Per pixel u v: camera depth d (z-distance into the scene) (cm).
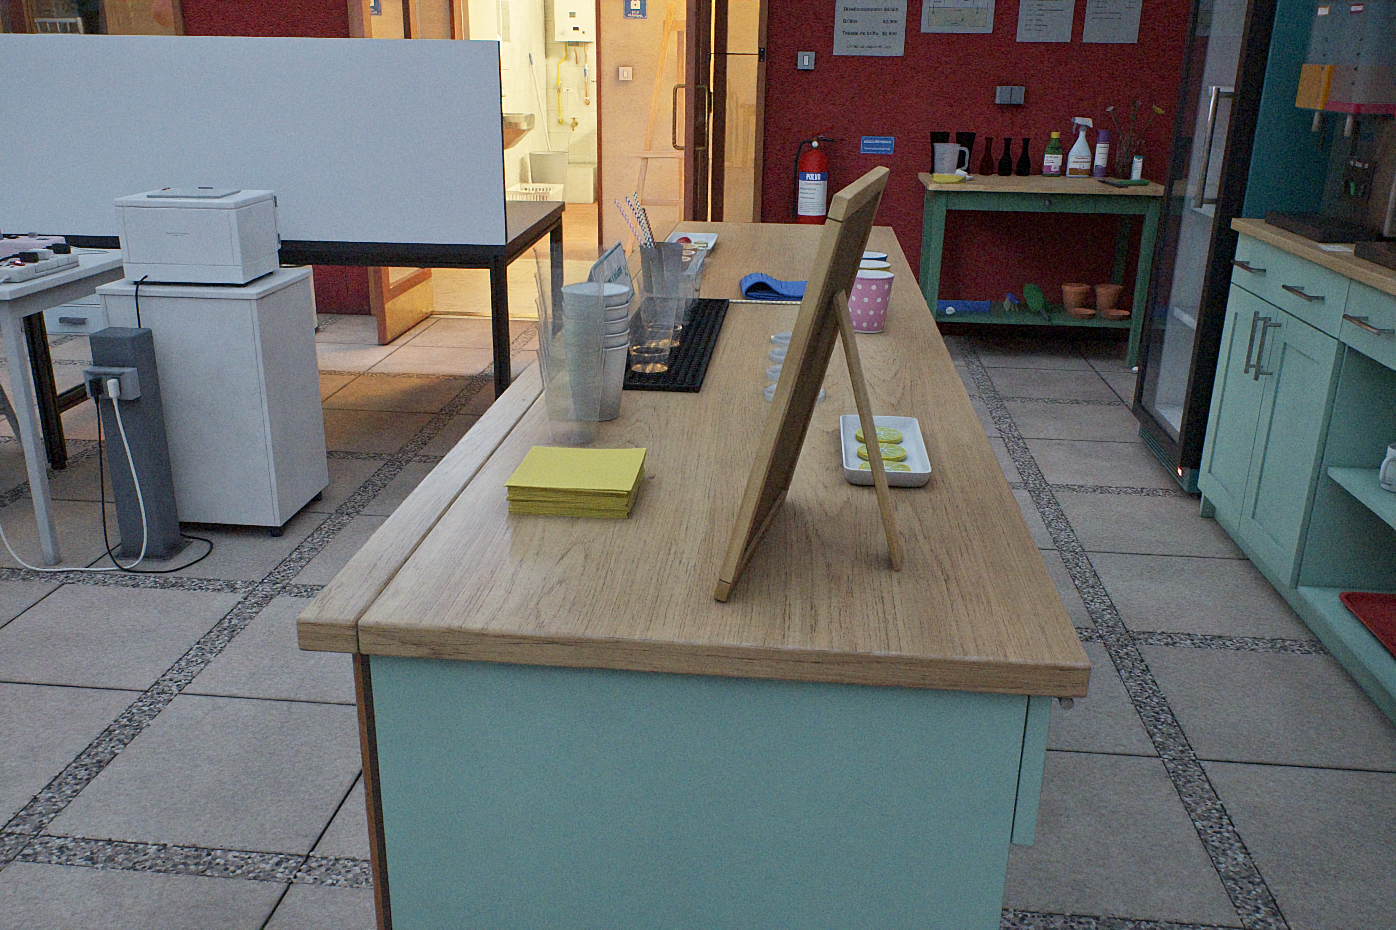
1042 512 367.8
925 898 98.1
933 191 537.0
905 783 94.7
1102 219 574.9
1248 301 329.2
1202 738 246.0
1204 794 227.5
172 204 313.8
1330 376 276.2
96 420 444.6
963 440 138.4
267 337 323.8
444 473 125.2
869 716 93.0
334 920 191.1
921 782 94.5
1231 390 341.1
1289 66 333.7
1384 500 260.5
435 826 100.6
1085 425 455.6
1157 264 408.0
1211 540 347.9
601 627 92.1
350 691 259.5
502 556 104.8
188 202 313.3
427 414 457.9
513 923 103.2
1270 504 309.5
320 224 358.5
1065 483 393.0
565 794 98.3
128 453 308.9
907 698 92.2
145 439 314.1
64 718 247.6
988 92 561.1
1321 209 327.4
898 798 95.2
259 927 189.4
